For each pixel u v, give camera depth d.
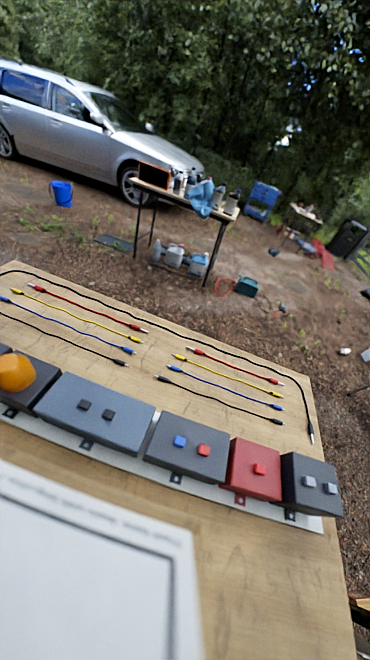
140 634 0.114
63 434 0.365
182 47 4.075
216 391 0.549
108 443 0.339
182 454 0.346
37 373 0.362
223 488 0.377
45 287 0.616
